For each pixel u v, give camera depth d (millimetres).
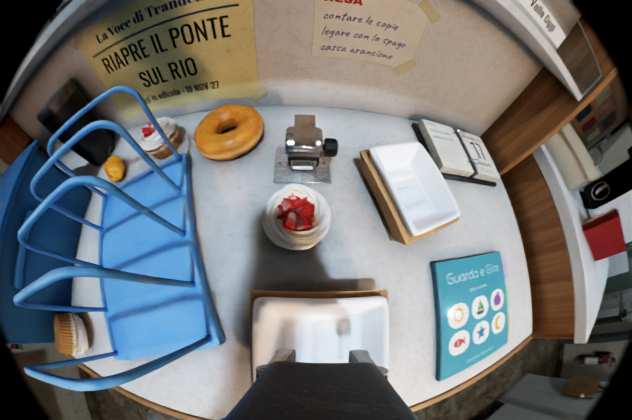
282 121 270
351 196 233
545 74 110
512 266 223
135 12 69
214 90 233
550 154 204
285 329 152
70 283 126
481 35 121
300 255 201
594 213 148
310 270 196
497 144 278
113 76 135
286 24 154
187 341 137
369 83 245
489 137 296
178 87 208
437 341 173
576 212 154
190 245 172
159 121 203
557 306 150
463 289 193
